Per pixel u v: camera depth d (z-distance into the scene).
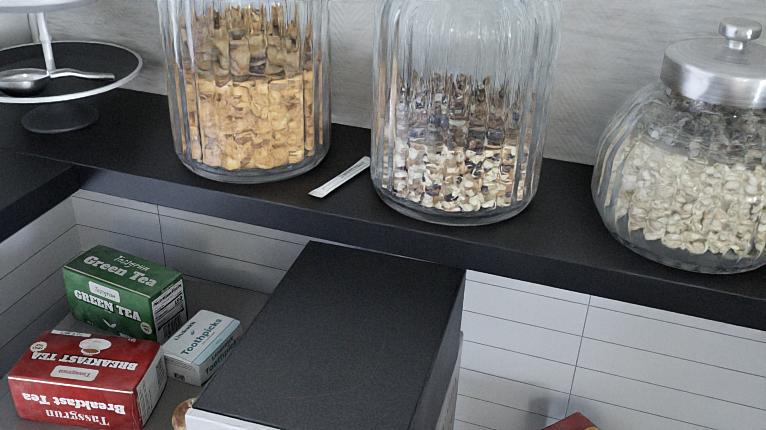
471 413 1.067
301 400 0.663
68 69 0.843
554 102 0.825
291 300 0.789
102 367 0.792
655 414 0.967
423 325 0.760
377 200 0.757
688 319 0.888
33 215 0.760
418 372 0.699
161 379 0.840
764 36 0.728
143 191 0.794
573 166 0.839
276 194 0.761
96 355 0.808
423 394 0.675
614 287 0.670
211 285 1.035
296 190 0.769
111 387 0.769
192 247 1.088
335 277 0.828
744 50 0.629
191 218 1.062
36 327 1.098
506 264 0.694
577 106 0.819
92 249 0.962
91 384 0.771
